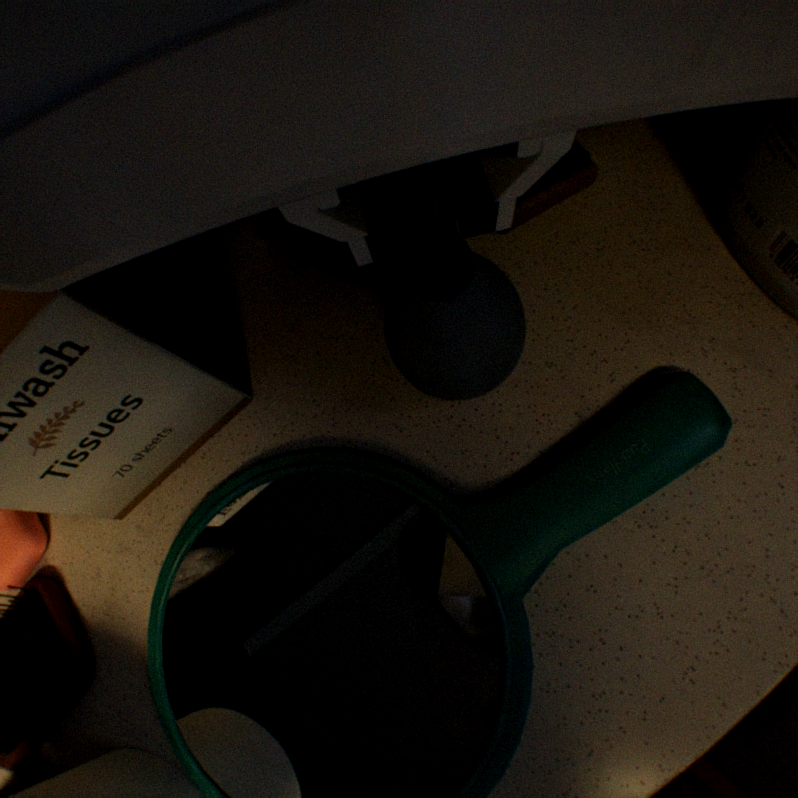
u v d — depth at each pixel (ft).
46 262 0.258
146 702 0.668
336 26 0.166
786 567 0.500
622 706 0.506
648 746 0.481
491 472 0.648
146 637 0.706
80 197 0.218
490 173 0.363
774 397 0.568
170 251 0.883
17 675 0.651
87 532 0.806
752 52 0.199
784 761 2.082
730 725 0.461
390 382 0.734
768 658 0.472
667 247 0.680
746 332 0.606
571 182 0.713
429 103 0.217
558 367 0.669
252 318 0.851
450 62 0.194
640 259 0.686
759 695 0.461
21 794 0.456
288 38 0.166
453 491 0.654
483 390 0.581
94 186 0.214
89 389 0.530
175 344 0.624
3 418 0.467
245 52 0.168
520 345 0.561
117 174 0.212
